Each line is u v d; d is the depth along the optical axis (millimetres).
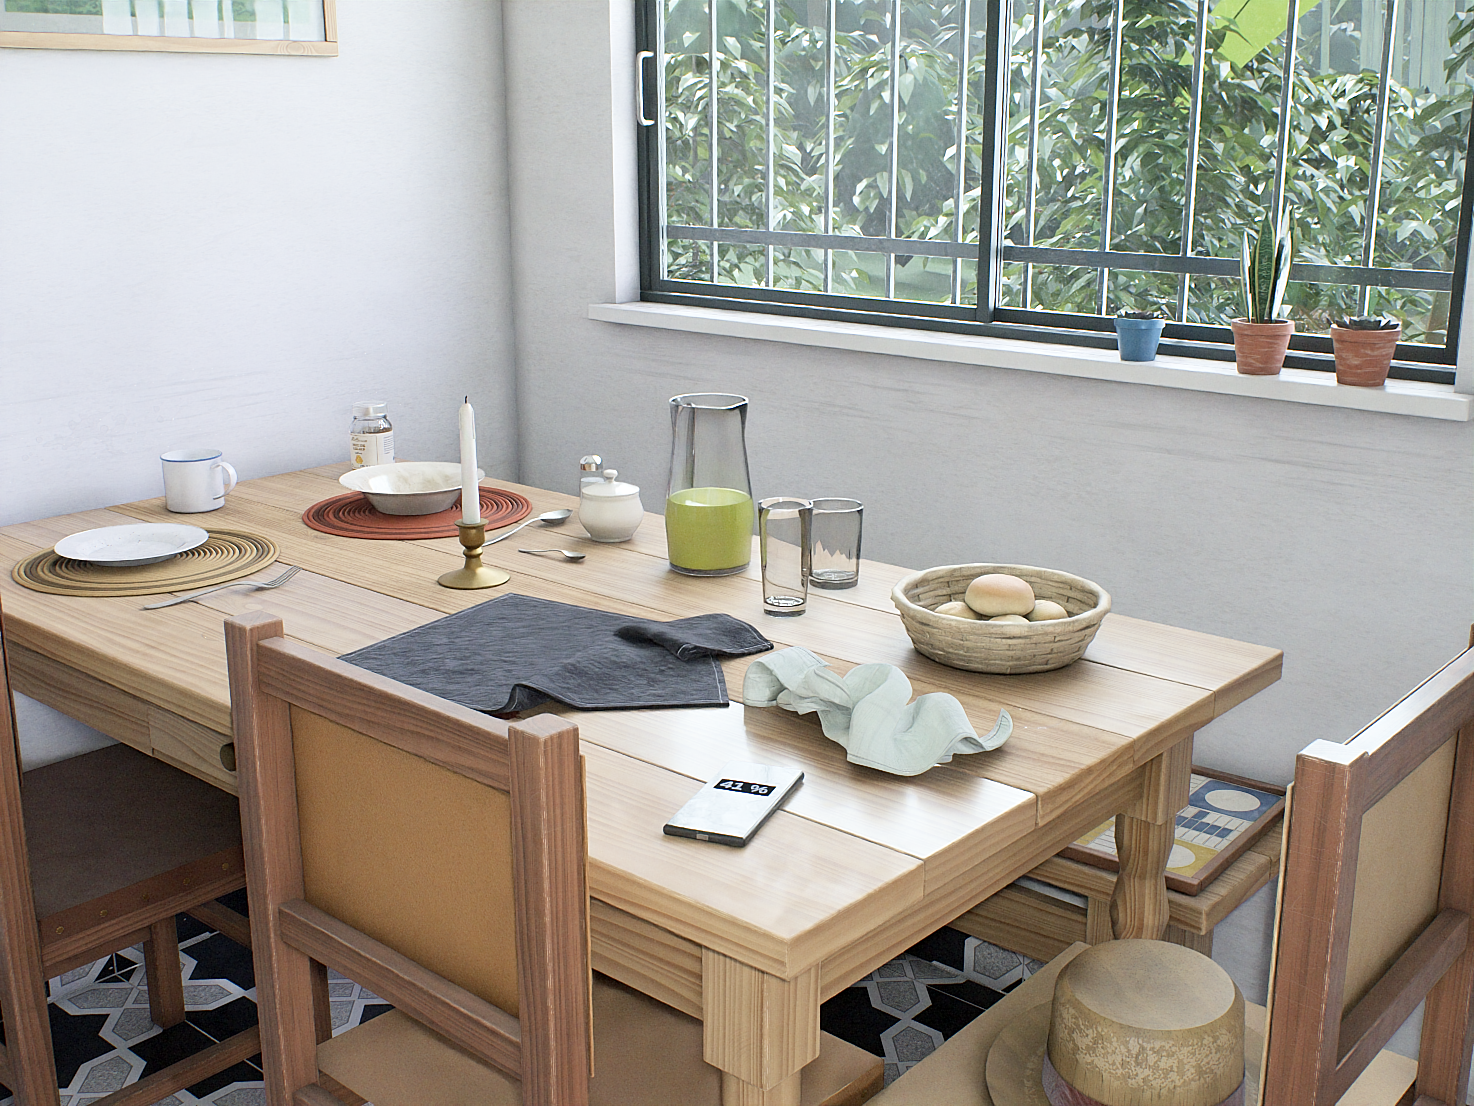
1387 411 1936
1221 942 2273
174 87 2423
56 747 2462
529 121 2864
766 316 2635
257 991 1514
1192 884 1879
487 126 2875
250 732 1428
